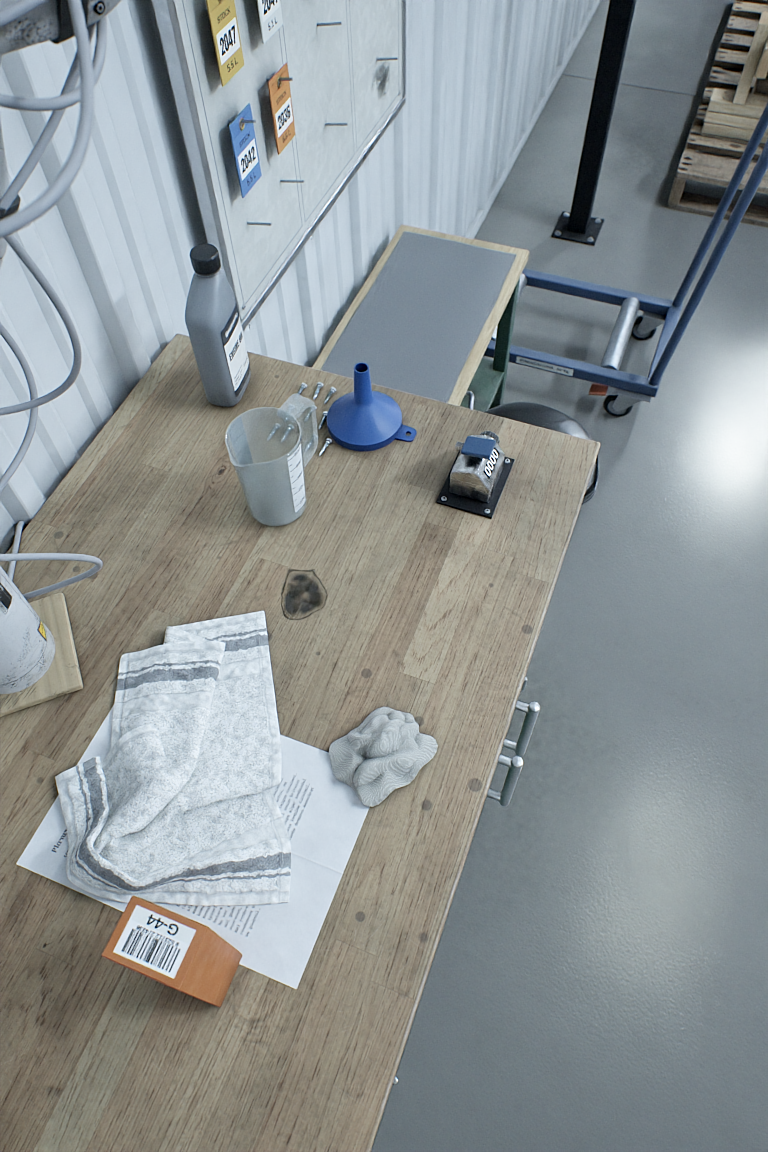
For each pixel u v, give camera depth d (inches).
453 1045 57.46
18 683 33.53
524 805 66.67
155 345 46.59
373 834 30.68
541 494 39.43
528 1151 54.00
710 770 67.87
